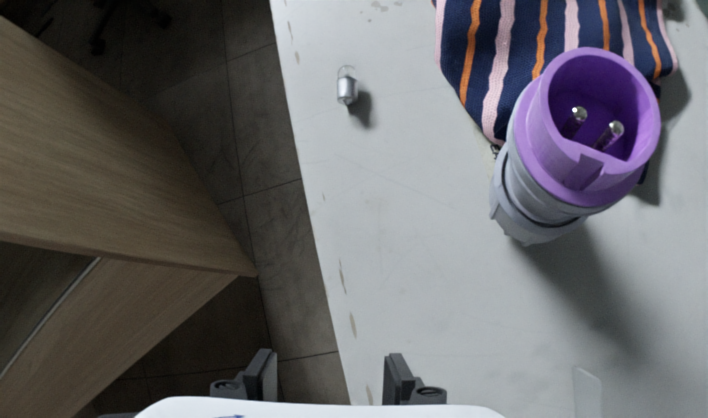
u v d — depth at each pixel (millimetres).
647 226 253
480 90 282
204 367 1105
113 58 1422
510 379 259
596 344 248
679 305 236
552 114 152
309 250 1095
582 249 263
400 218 296
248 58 1253
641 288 247
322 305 1062
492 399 259
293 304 1079
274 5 357
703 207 242
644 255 250
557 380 250
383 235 297
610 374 241
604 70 129
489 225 281
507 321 267
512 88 271
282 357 1061
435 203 292
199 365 1110
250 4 1299
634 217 256
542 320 261
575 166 122
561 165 129
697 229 241
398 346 281
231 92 1243
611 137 123
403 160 303
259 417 93
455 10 274
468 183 289
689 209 245
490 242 279
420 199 295
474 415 98
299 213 1120
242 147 1196
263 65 1234
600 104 148
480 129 293
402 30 322
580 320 254
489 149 289
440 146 299
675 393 223
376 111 314
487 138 291
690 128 253
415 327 280
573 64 130
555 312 260
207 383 1095
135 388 1146
